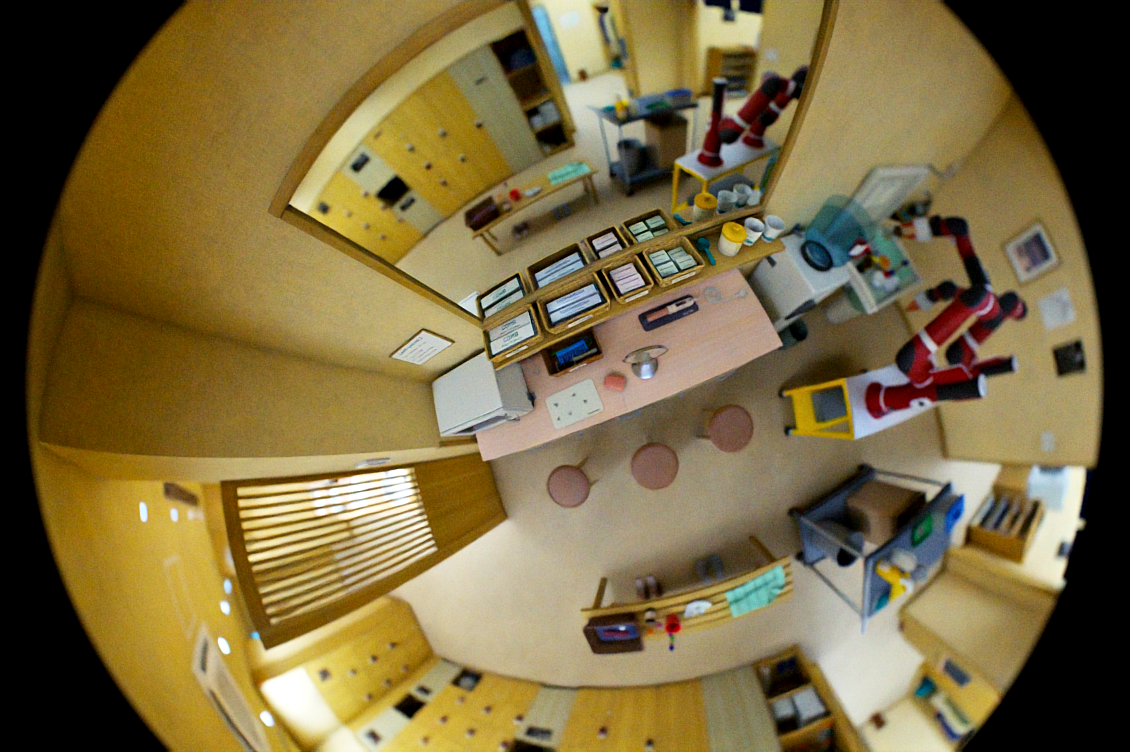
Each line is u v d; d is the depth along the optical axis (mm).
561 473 1469
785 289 801
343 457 610
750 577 926
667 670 1201
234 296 221
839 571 887
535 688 1422
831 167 328
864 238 607
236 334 287
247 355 333
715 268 633
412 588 2272
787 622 954
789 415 1343
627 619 1052
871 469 874
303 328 434
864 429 637
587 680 1394
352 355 652
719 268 628
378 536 894
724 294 932
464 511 1563
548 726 901
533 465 1961
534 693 1348
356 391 703
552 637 1618
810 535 998
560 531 1794
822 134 228
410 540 1056
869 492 782
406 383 967
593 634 1126
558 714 1040
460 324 773
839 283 595
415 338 722
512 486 1995
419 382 1050
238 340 303
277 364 427
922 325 700
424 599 2181
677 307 959
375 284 457
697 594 1016
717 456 1503
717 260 633
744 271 1001
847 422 1127
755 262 928
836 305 1127
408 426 894
